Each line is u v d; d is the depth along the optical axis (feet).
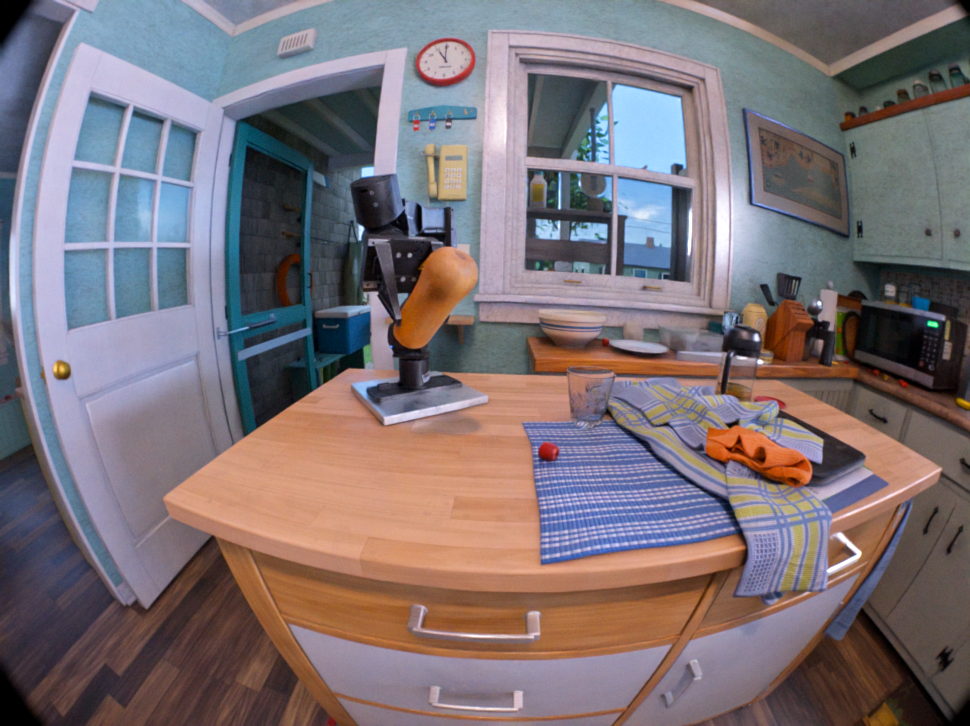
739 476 1.147
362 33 3.294
